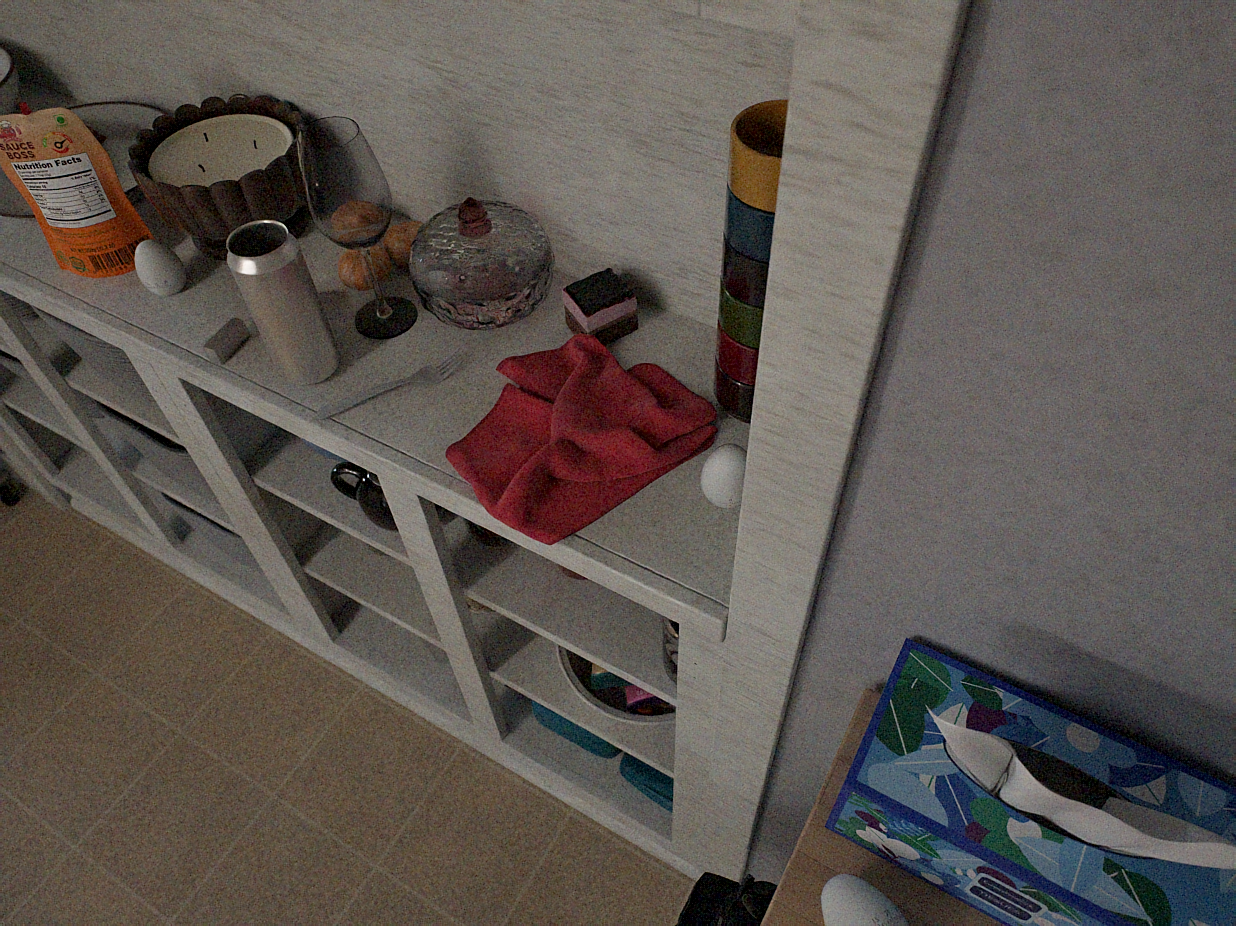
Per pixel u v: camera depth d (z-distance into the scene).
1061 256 0.397
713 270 0.919
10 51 1.285
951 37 0.341
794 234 0.440
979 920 0.605
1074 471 0.475
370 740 1.595
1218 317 0.379
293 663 1.696
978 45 0.354
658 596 0.771
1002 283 0.421
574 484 0.842
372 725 1.612
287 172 1.014
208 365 0.966
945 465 0.520
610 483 0.842
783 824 1.056
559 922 1.397
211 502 1.501
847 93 0.376
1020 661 0.611
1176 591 0.496
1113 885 0.536
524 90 0.883
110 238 1.037
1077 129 0.357
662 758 1.198
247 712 1.636
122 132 1.246
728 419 0.890
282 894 1.437
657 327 0.979
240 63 1.083
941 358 0.469
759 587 0.684
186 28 1.090
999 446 0.490
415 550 1.048
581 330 0.950
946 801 0.570
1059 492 0.490
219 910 1.425
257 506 1.267
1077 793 0.611
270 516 1.299
